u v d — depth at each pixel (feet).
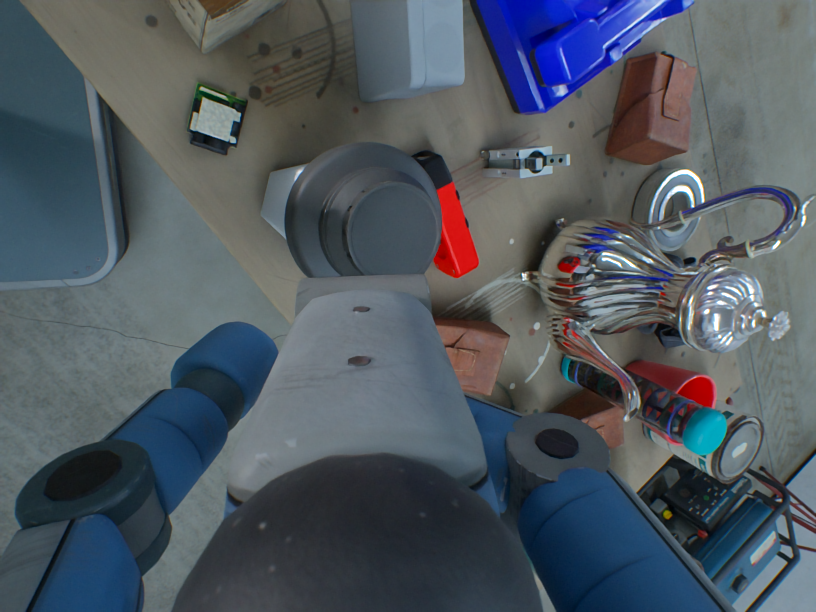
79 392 3.451
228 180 1.312
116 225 2.598
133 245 3.346
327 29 1.315
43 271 2.484
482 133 1.614
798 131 6.350
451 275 1.568
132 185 3.245
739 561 5.823
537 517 0.277
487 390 1.679
